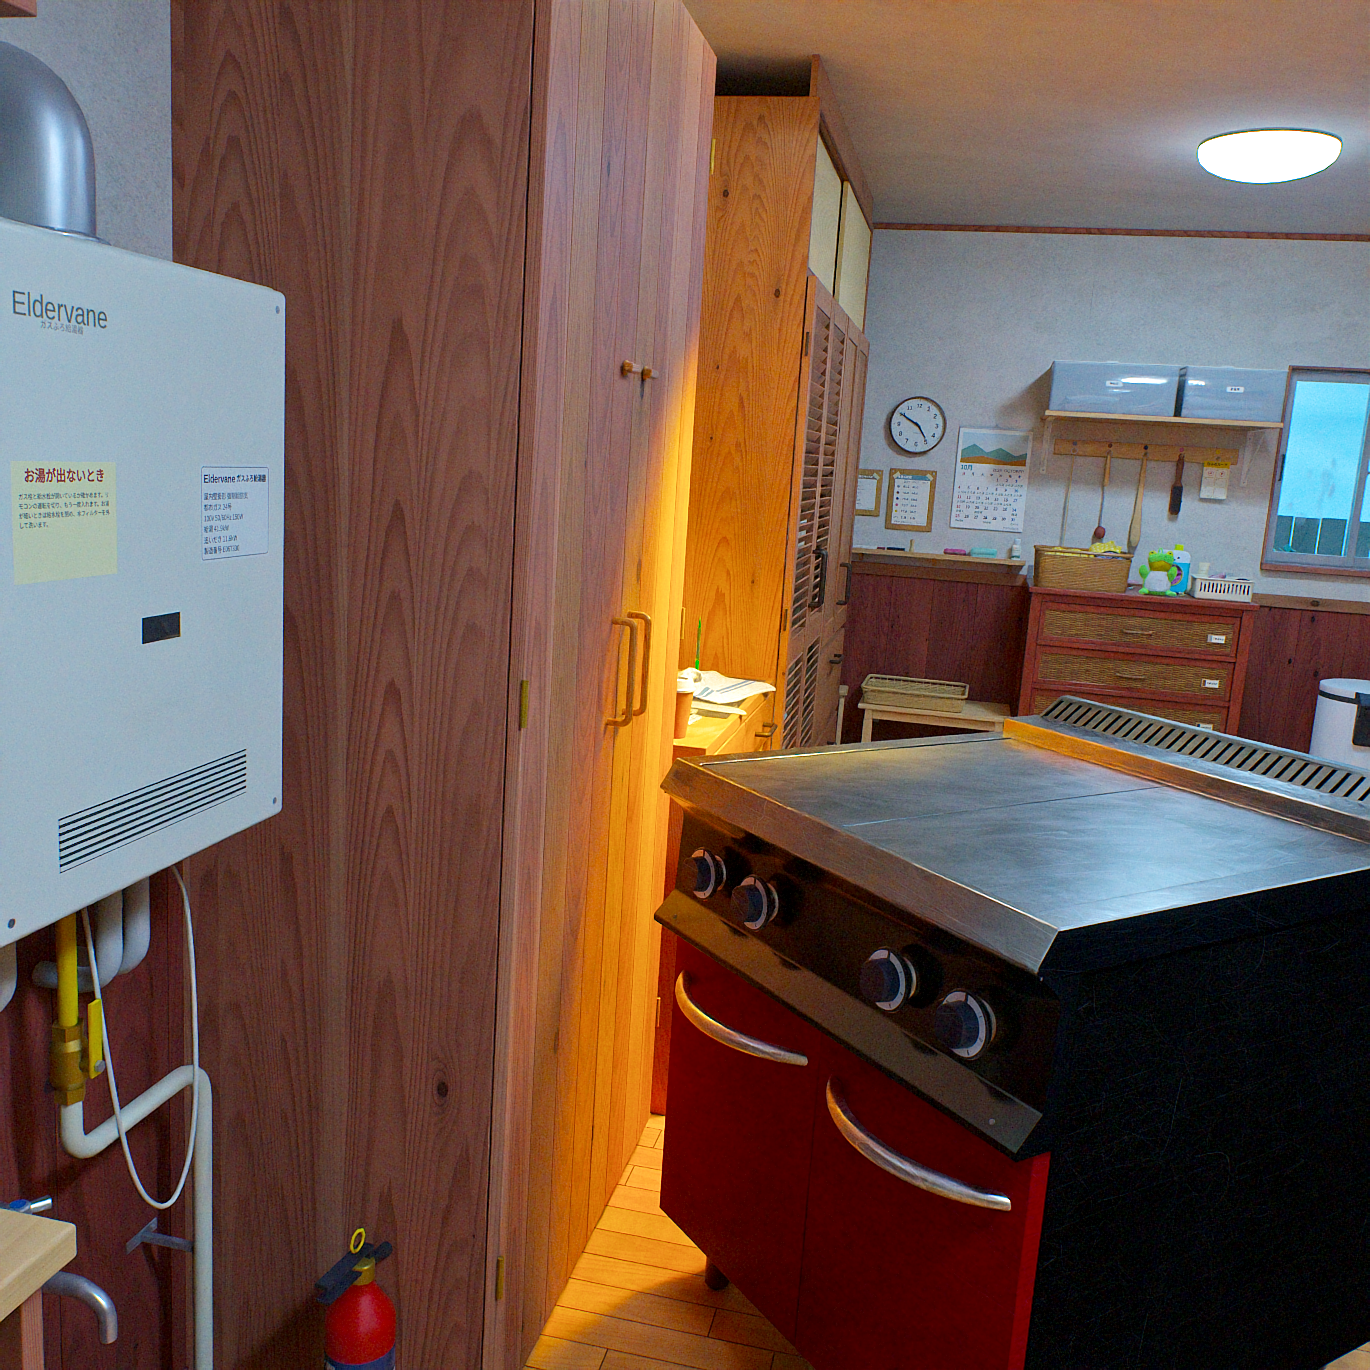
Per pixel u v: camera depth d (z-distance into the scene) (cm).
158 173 156.4
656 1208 240.8
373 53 150.7
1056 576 496.2
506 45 147.1
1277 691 527.8
